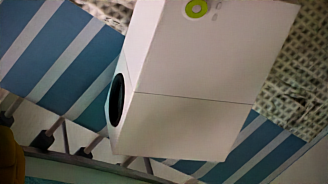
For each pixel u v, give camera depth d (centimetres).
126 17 38.2
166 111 37.3
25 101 126.1
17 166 14.0
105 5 37.3
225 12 33.0
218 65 35.5
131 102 36.2
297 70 44.3
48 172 45.4
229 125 39.3
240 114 38.7
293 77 44.7
